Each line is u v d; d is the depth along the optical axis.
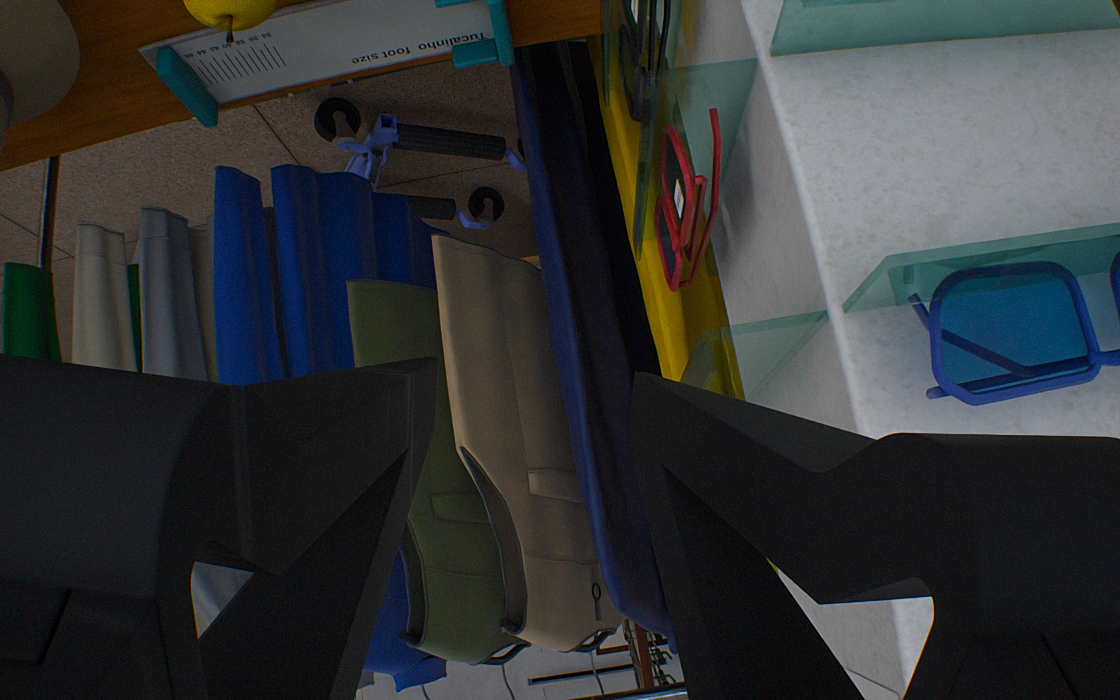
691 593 0.084
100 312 0.912
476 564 0.980
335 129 1.916
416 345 0.995
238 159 2.121
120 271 0.960
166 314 0.890
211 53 0.655
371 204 1.175
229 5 0.518
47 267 1.199
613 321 0.957
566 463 1.032
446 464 0.975
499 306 0.989
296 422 0.062
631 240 0.946
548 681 6.291
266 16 0.552
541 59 1.032
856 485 0.053
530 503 0.929
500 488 0.893
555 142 1.002
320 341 0.994
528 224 2.912
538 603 0.894
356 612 0.077
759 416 0.083
